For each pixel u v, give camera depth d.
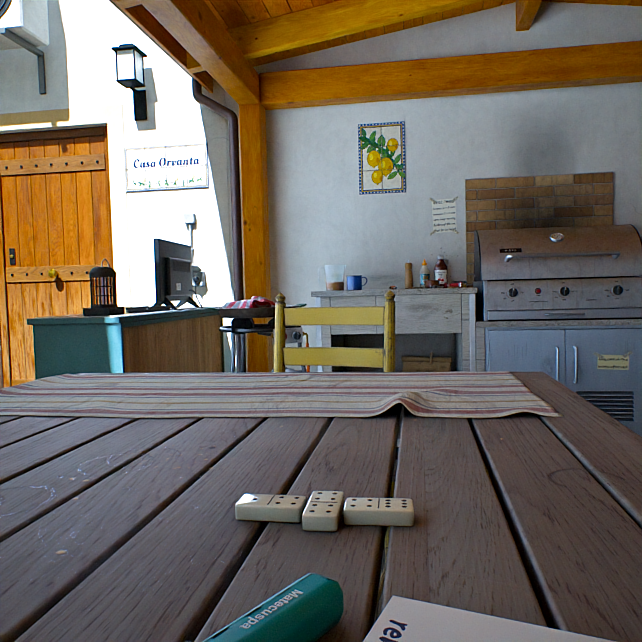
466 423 0.662
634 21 3.497
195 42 2.738
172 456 0.558
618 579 0.306
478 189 3.665
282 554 0.344
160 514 0.411
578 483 0.455
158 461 0.543
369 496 0.437
